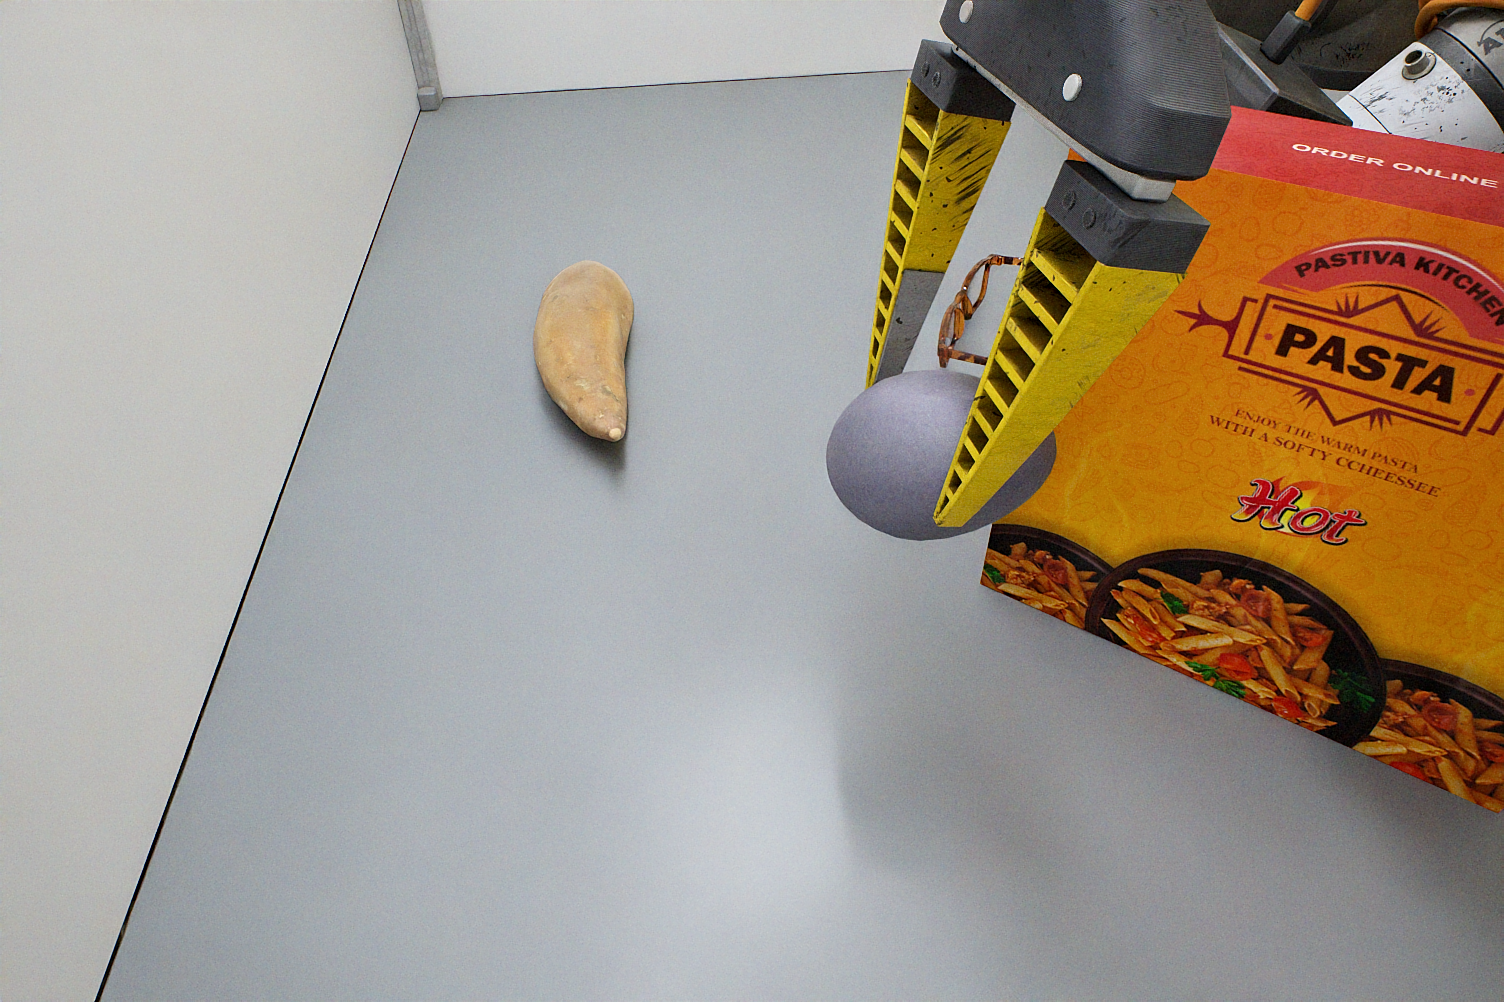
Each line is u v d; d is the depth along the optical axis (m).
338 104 0.685
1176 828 0.351
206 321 0.440
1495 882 0.334
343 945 0.322
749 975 0.313
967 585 0.447
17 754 0.285
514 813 0.359
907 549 0.466
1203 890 0.333
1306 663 0.366
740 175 0.827
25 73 0.324
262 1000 0.308
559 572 0.457
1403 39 0.638
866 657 0.414
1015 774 0.369
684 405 0.562
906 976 0.312
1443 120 0.400
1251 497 0.341
